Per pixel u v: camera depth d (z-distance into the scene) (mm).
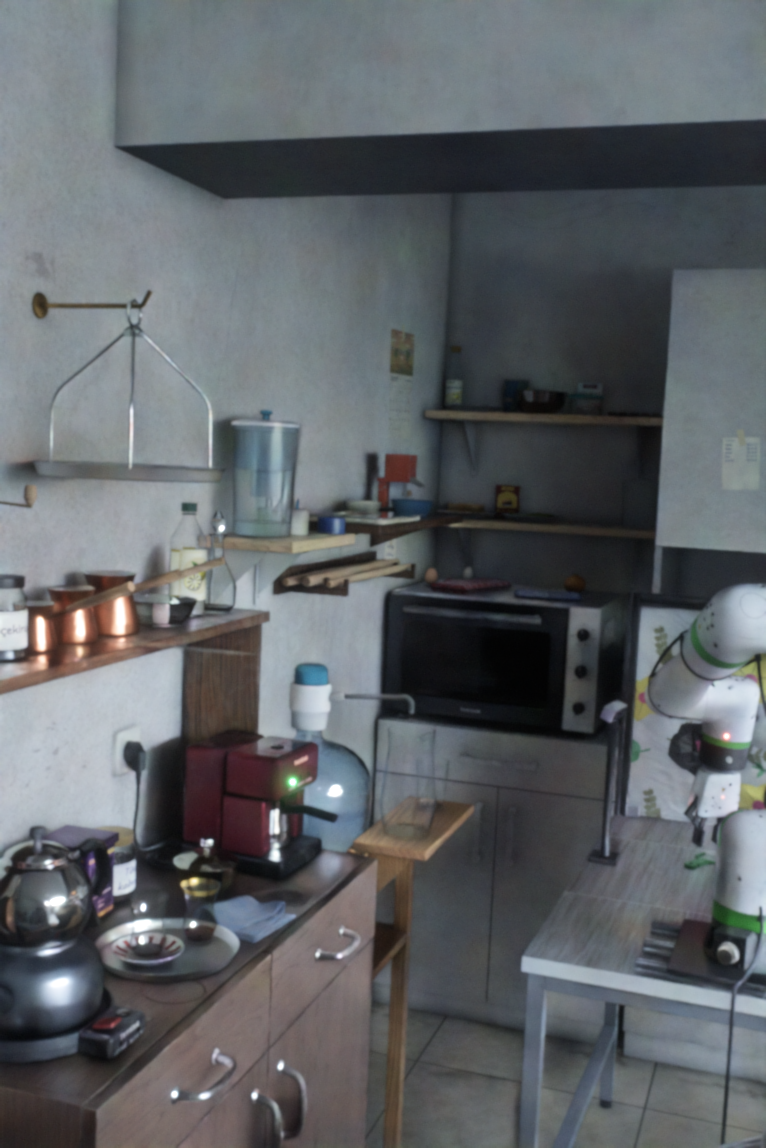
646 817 3024
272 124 1921
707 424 3106
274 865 2126
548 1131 2968
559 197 3755
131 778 2216
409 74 1846
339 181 2190
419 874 3479
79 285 1947
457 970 3464
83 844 1601
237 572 2429
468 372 3887
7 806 1867
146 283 2140
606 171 2025
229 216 2419
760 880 2045
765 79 1687
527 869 3376
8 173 1758
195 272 2304
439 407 3881
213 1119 1674
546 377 3809
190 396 2321
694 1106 3115
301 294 2783
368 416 3264
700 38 1710
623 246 3705
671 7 1719
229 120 1944
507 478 3872
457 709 3442
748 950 2024
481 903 3426
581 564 3818
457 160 1996
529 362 3822
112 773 2151
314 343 2876
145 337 1814
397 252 3389
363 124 1874
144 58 1983
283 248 2671
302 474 2865
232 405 2492
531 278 3800
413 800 2617
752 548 3093
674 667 2465
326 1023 2078
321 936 2023
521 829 3373
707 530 3125
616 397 3745
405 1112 3024
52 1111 1395
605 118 1759
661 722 3007
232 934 1850
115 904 1990
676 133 1776
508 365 3844
